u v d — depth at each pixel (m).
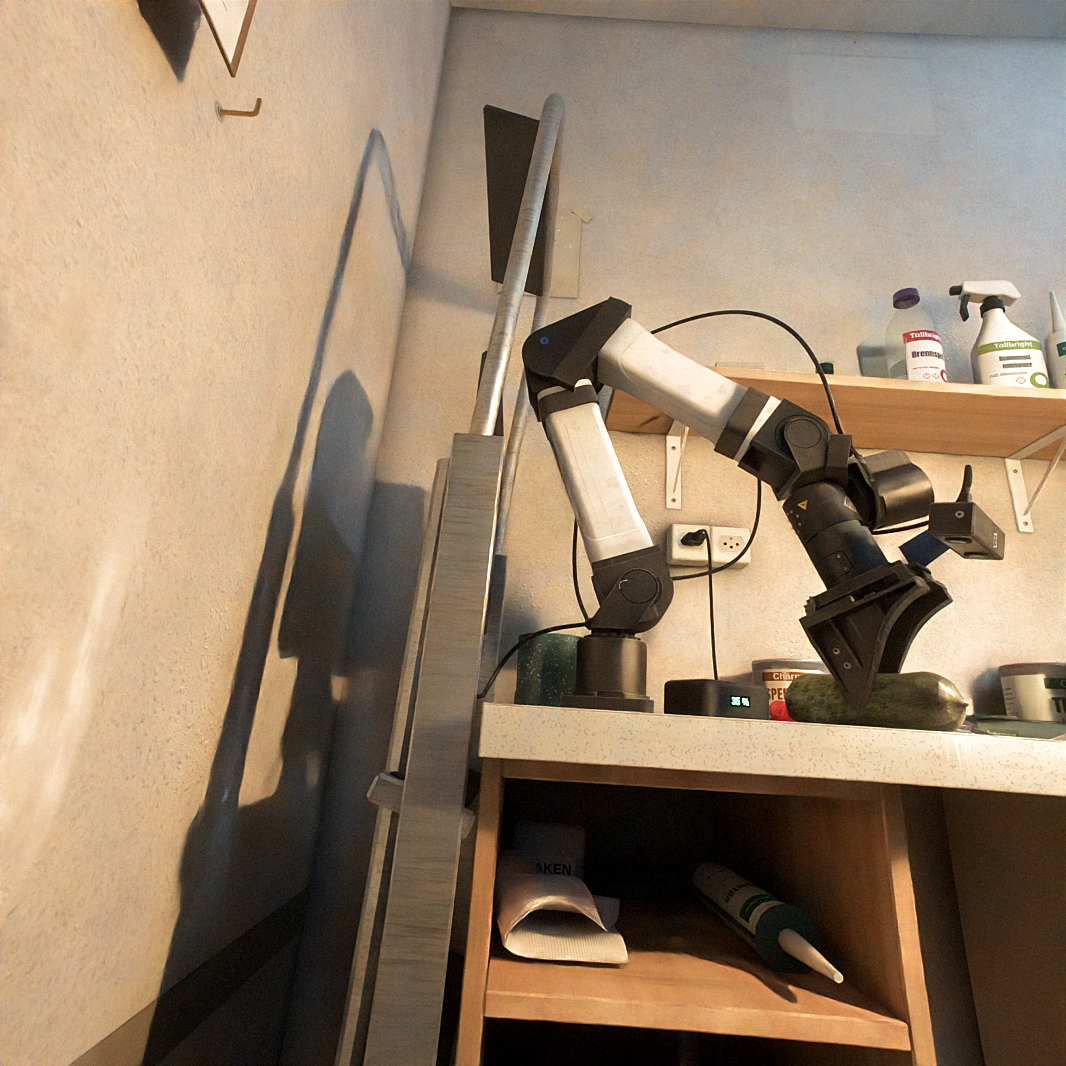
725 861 0.848
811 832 0.615
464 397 1.153
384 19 0.947
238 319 0.563
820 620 0.557
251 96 0.558
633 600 0.574
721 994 0.480
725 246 1.279
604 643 0.573
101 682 0.414
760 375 0.951
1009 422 1.022
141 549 0.447
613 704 0.489
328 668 0.909
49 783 0.375
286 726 0.757
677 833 0.902
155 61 0.426
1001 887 0.812
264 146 0.588
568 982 0.482
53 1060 0.405
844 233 1.296
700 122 1.386
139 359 0.429
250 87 0.555
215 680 0.571
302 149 0.676
